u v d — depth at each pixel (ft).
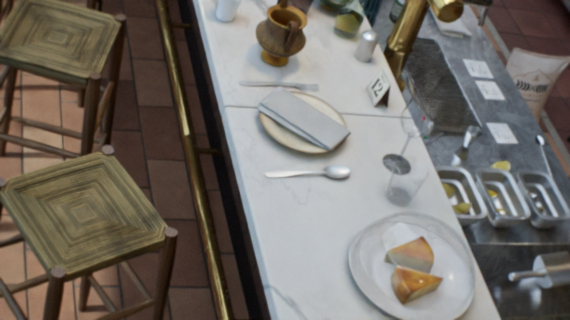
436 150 8.070
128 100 11.906
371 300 5.931
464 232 7.399
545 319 6.965
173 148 11.486
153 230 7.288
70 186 7.378
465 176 7.592
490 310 6.244
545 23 16.424
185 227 10.593
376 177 6.928
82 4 13.147
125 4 13.415
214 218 10.815
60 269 6.706
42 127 10.209
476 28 9.792
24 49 8.457
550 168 8.337
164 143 11.507
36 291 9.397
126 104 11.841
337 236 6.376
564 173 8.341
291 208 6.456
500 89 9.055
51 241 6.932
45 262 6.746
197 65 12.456
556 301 7.113
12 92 9.896
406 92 8.579
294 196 6.550
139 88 12.135
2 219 9.954
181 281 10.014
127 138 11.394
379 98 7.501
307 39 8.001
